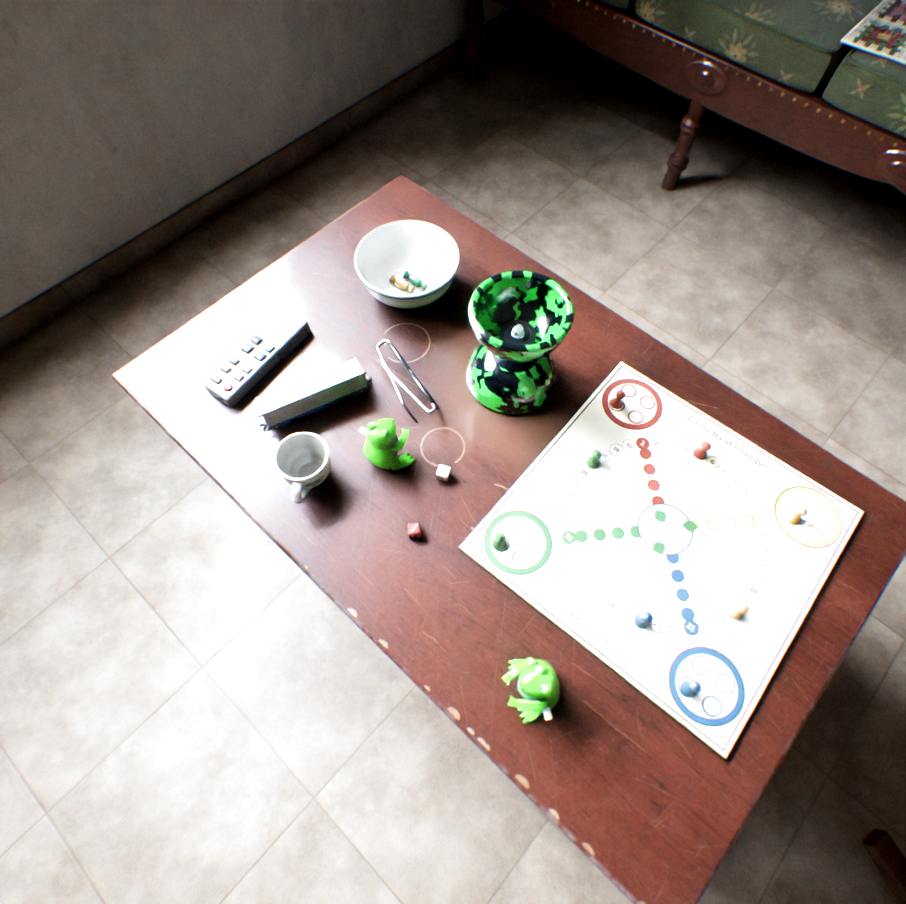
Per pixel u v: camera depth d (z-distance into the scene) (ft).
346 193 5.386
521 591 2.275
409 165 5.565
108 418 4.297
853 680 3.518
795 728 2.080
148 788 3.241
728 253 5.078
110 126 4.173
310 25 4.812
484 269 3.044
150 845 3.125
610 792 1.987
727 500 2.452
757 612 2.244
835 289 4.902
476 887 3.050
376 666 3.535
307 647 3.582
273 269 3.037
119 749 3.326
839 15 4.087
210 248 5.067
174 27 4.093
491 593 2.289
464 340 2.837
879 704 3.461
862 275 4.973
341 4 4.902
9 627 3.625
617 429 2.601
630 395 2.682
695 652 2.177
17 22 3.490
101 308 4.761
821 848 3.142
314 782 3.258
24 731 3.367
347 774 3.277
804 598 2.270
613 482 2.485
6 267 4.239
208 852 3.112
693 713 2.083
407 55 5.739
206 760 3.303
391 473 2.517
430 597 2.280
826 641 2.215
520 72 6.245
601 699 2.118
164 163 4.617
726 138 5.774
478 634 2.218
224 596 3.717
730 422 2.642
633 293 4.865
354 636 3.613
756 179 5.508
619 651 2.177
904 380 4.494
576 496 2.456
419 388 2.711
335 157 5.611
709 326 4.716
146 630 3.620
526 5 5.155
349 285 2.990
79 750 3.324
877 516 2.443
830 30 4.021
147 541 3.877
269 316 2.897
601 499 2.450
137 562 3.813
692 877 1.884
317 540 2.380
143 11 3.905
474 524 2.416
